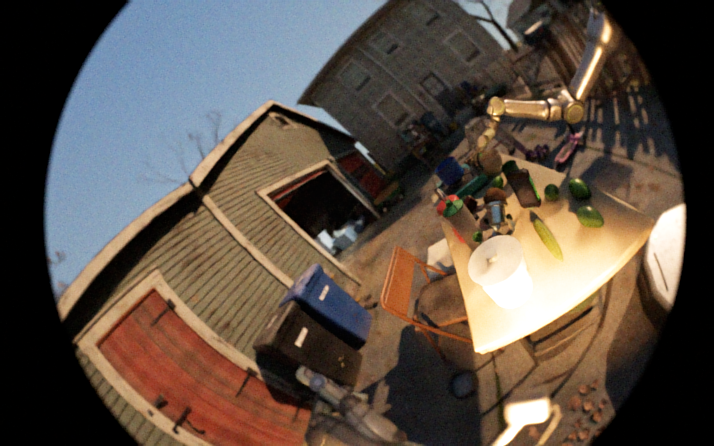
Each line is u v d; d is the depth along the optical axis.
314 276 1.677
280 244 2.305
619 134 0.532
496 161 0.782
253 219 2.200
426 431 0.578
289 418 0.995
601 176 0.665
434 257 1.439
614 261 0.166
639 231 0.121
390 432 0.085
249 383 1.032
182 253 1.280
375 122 7.264
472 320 0.427
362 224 5.585
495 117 0.503
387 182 6.931
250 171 2.631
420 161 6.816
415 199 3.997
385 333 1.601
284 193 3.113
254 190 2.489
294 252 2.402
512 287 0.310
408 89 6.219
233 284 1.546
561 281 0.275
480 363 0.746
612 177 0.565
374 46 5.633
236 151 2.616
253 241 2.026
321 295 1.624
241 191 2.292
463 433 0.451
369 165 7.522
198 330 1.012
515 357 0.612
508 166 0.708
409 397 0.864
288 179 3.183
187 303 1.085
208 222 1.679
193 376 0.741
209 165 1.810
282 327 1.148
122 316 0.526
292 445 0.790
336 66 6.345
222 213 1.866
